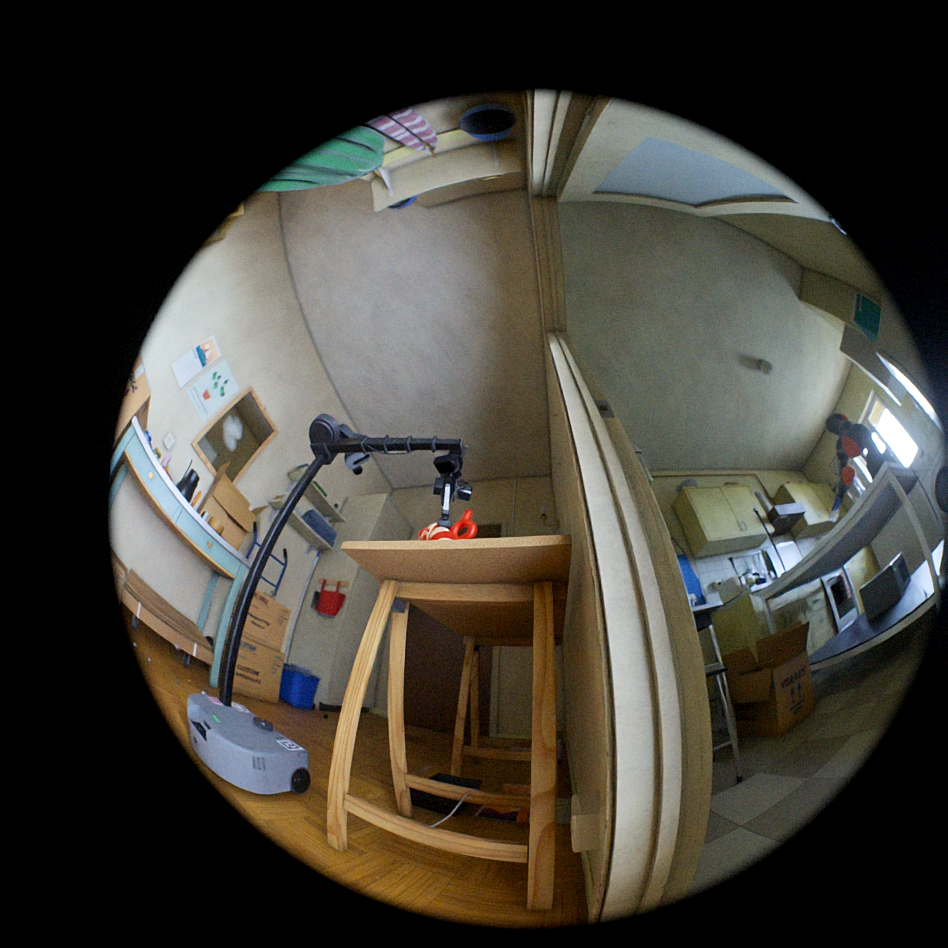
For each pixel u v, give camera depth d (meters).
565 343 0.999
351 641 1.475
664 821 0.086
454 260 1.225
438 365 1.947
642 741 0.168
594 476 0.413
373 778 0.425
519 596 0.549
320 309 1.274
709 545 1.934
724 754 0.487
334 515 1.908
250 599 0.420
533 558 0.473
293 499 0.660
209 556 0.499
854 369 0.972
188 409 0.416
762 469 2.781
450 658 1.787
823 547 0.649
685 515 2.274
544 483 2.963
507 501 2.837
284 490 1.448
